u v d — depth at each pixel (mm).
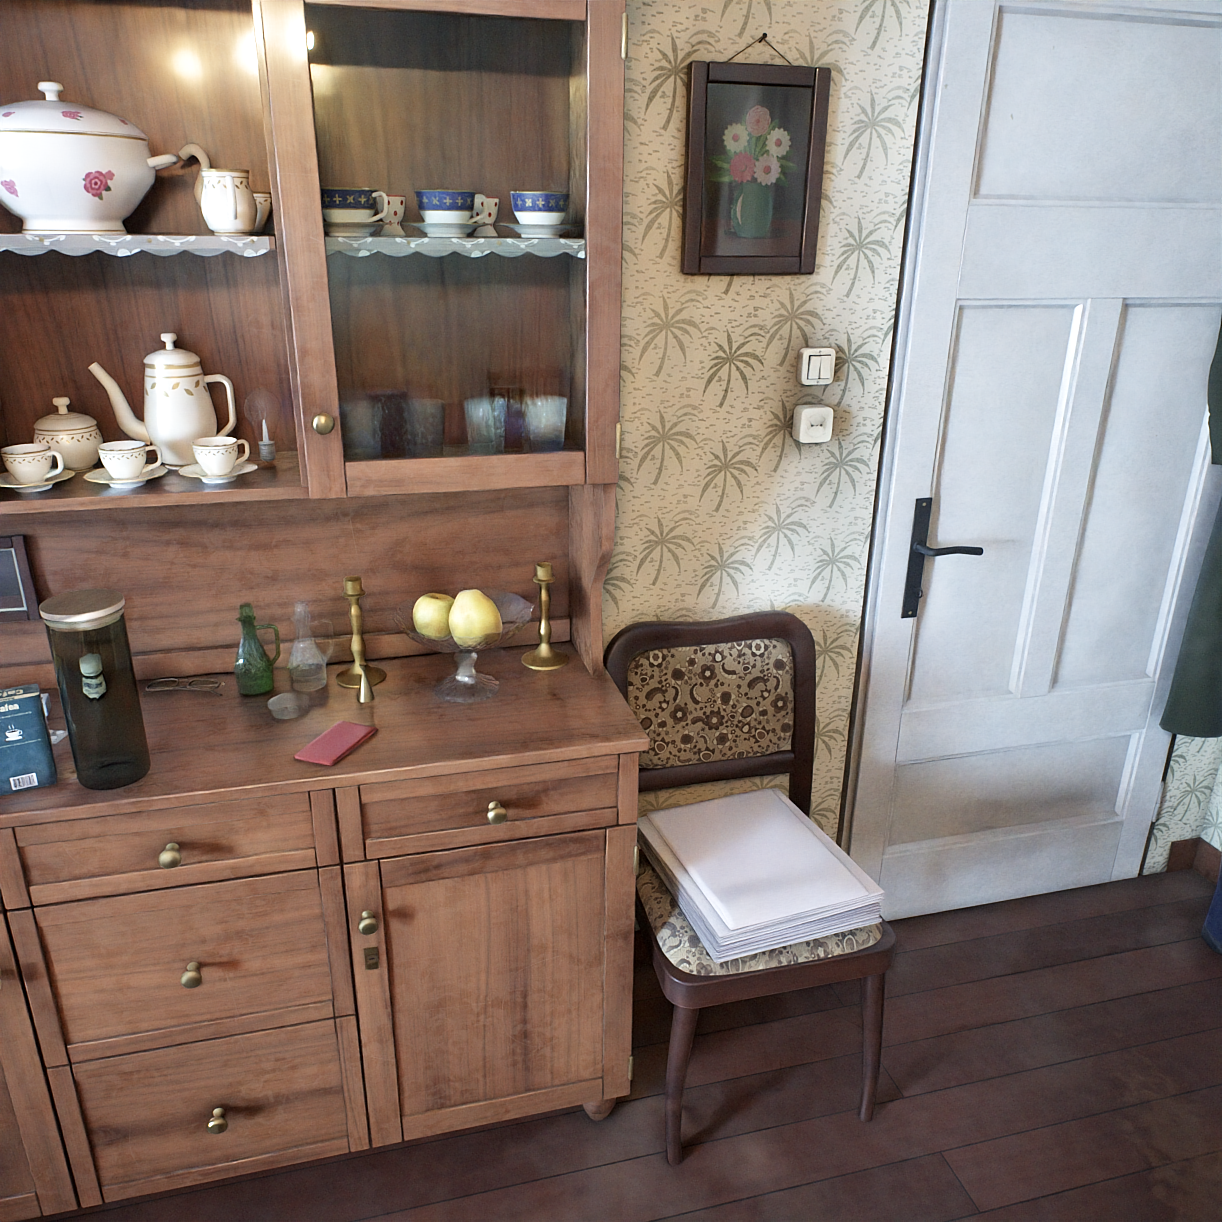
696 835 1939
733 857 1874
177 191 1558
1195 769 2631
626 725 1659
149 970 1554
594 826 1663
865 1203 1801
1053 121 1892
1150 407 2181
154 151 1531
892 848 2447
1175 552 2348
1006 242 1943
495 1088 1821
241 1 1492
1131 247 2017
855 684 2272
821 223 1855
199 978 1537
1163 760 2564
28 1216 1652
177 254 1589
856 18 1742
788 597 2125
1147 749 2535
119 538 1715
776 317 1897
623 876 1715
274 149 1329
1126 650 2414
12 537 1659
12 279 1543
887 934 1839
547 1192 1814
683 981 1719
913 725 2312
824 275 1892
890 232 1895
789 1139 1925
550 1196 1807
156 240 1347
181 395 1557
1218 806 2663
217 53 1507
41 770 1447
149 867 1492
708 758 2081
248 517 1758
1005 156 1892
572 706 1722
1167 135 1963
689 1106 1994
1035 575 2255
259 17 1287
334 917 1597
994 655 2314
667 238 1793
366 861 1579
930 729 2329
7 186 1316
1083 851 2608
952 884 2528
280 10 1273
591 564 1763
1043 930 2506
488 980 1729
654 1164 1871
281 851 1536
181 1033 1602
